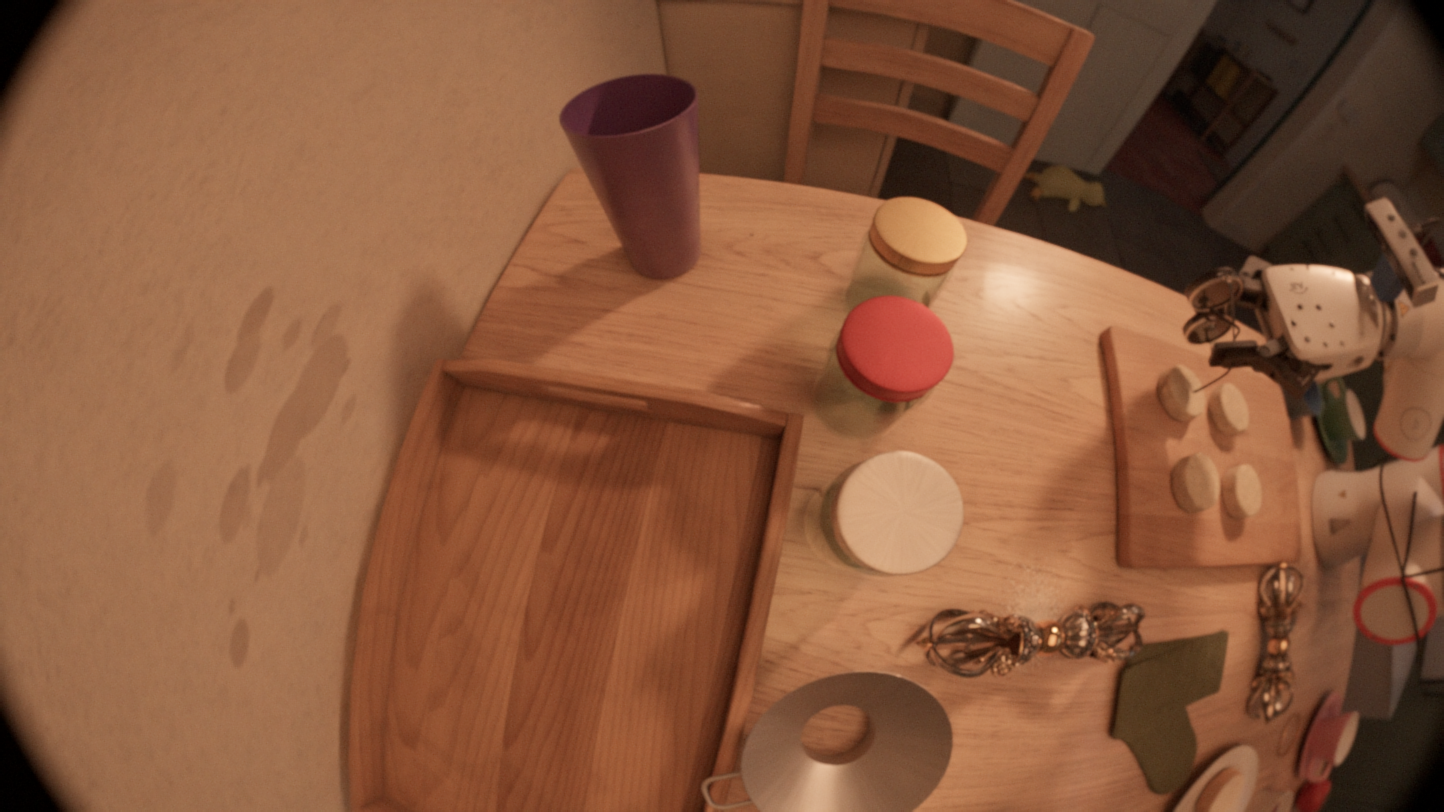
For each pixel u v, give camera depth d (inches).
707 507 11.79
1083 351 13.71
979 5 14.67
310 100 5.85
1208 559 9.89
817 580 11.33
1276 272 7.25
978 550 11.41
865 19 18.83
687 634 10.55
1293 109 28.24
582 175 17.32
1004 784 8.52
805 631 10.82
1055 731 9.03
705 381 13.52
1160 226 56.77
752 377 13.54
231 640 5.72
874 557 7.65
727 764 8.08
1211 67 58.99
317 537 9.28
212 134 3.85
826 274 14.91
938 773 7.40
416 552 11.28
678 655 10.34
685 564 11.24
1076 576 10.88
